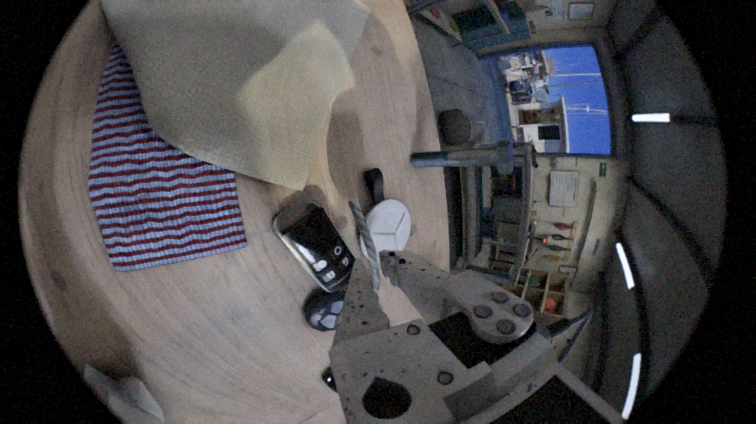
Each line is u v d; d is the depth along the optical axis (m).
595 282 2.559
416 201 0.200
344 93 0.131
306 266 0.112
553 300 2.708
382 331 0.054
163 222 0.062
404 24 0.173
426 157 0.176
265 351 0.098
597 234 2.501
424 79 0.201
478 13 1.826
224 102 0.070
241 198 0.093
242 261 0.093
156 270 0.059
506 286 3.622
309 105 0.113
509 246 2.639
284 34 0.091
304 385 0.116
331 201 0.132
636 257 1.255
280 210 0.109
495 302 0.054
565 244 3.098
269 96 0.092
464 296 0.061
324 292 0.126
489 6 1.177
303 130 0.111
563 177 2.857
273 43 0.085
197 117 0.060
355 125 0.141
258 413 0.079
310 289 0.124
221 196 0.082
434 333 0.054
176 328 0.060
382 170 0.164
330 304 0.123
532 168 1.721
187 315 0.067
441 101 2.033
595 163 2.300
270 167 0.097
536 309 3.072
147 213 0.056
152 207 0.058
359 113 0.142
